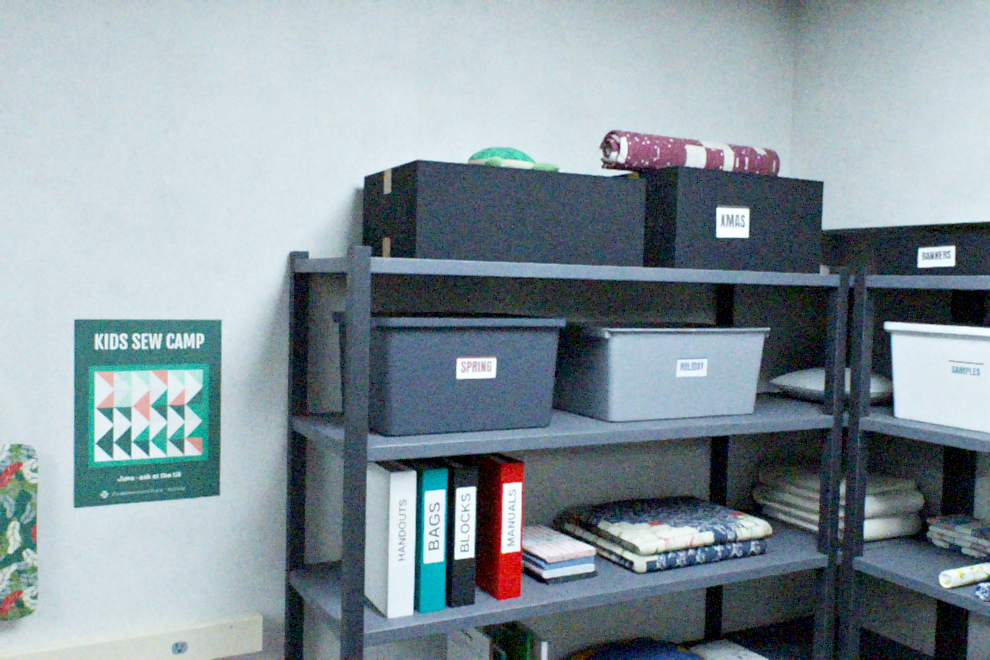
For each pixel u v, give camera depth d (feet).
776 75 9.011
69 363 6.156
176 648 6.455
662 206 6.966
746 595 9.194
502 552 6.277
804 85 8.983
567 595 6.428
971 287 6.589
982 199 7.308
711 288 8.765
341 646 5.683
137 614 6.448
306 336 6.783
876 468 9.197
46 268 6.060
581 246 6.435
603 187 6.489
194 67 6.432
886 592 9.089
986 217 7.277
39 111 5.991
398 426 5.974
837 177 8.616
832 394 7.518
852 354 7.530
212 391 6.606
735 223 7.104
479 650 6.565
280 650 6.951
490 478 6.401
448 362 6.098
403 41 7.156
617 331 6.724
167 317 6.436
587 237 6.453
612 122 8.124
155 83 6.317
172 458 6.500
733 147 7.543
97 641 6.217
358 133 7.024
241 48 6.577
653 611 8.641
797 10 9.066
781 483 8.565
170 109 6.372
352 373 5.528
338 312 6.609
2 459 5.865
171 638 6.439
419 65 7.230
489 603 6.228
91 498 6.262
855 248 9.433
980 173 7.324
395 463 6.227
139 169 6.298
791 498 8.404
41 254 6.041
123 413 6.330
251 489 6.781
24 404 6.041
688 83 8.502
